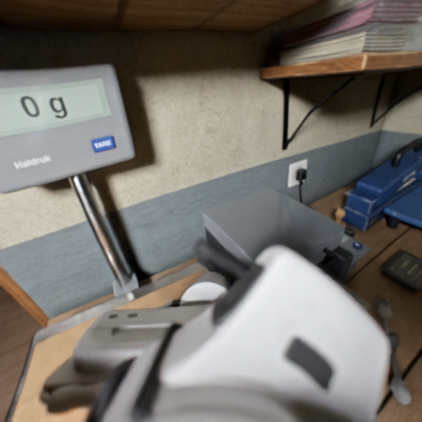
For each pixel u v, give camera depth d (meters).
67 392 0.105
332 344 0.071
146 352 0.090
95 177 0.417
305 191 0.789
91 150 0.315
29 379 0.300
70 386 0.108
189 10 0.285
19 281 0.419
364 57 0.291
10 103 0.244
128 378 0.078
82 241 0.456
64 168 0.306
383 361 0.074
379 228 0.640
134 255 0.540
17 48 0.286
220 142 0.526
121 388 0.075
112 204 0.458
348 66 0.313
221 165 0.556
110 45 0.335
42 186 0.373
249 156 0.589
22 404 0.276
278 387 0.063
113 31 0.328
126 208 0.478
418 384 0.313
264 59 0.485
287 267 0.078
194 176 0.531
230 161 0.565
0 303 1.572
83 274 0.489
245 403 0.054
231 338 0.066
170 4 0.258
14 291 0.423
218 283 0.222
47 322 0.491
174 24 0.337
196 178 0.536
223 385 0.059
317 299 0.075
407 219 0.567
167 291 0.427
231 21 0.353
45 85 0.253
